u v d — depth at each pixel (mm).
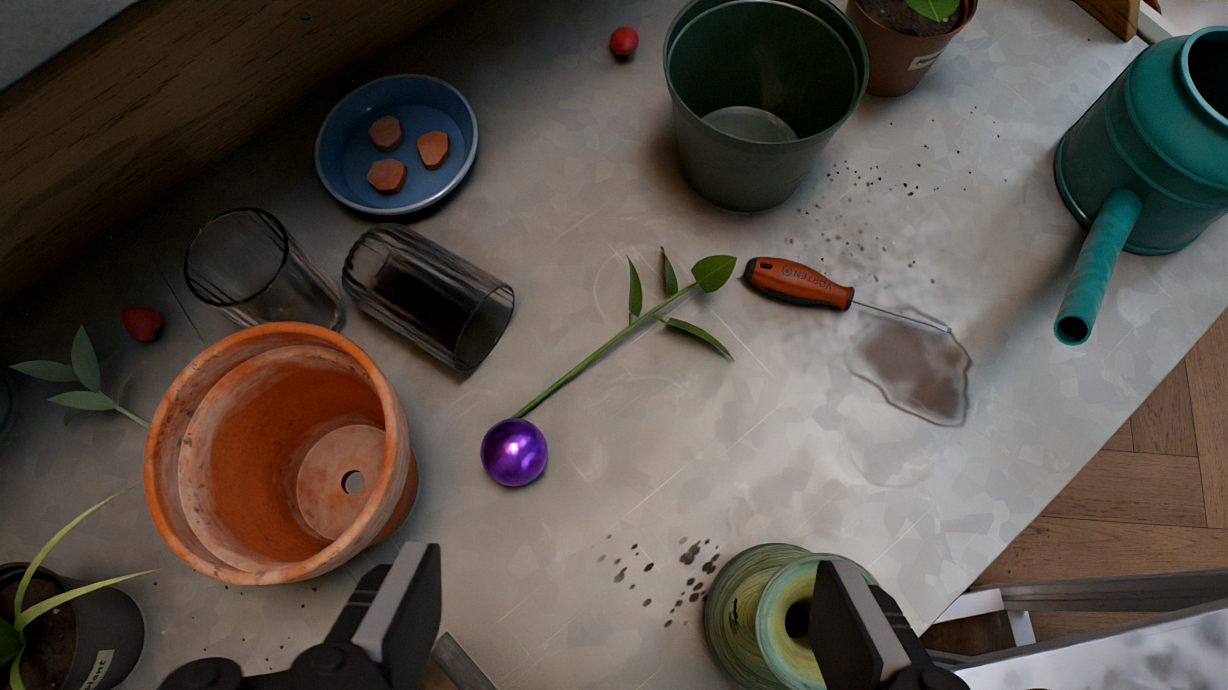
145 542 465
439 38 596
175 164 537
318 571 348
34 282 524
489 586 453
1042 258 520
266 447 439
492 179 550
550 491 472
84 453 486
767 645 302
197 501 378
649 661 437
